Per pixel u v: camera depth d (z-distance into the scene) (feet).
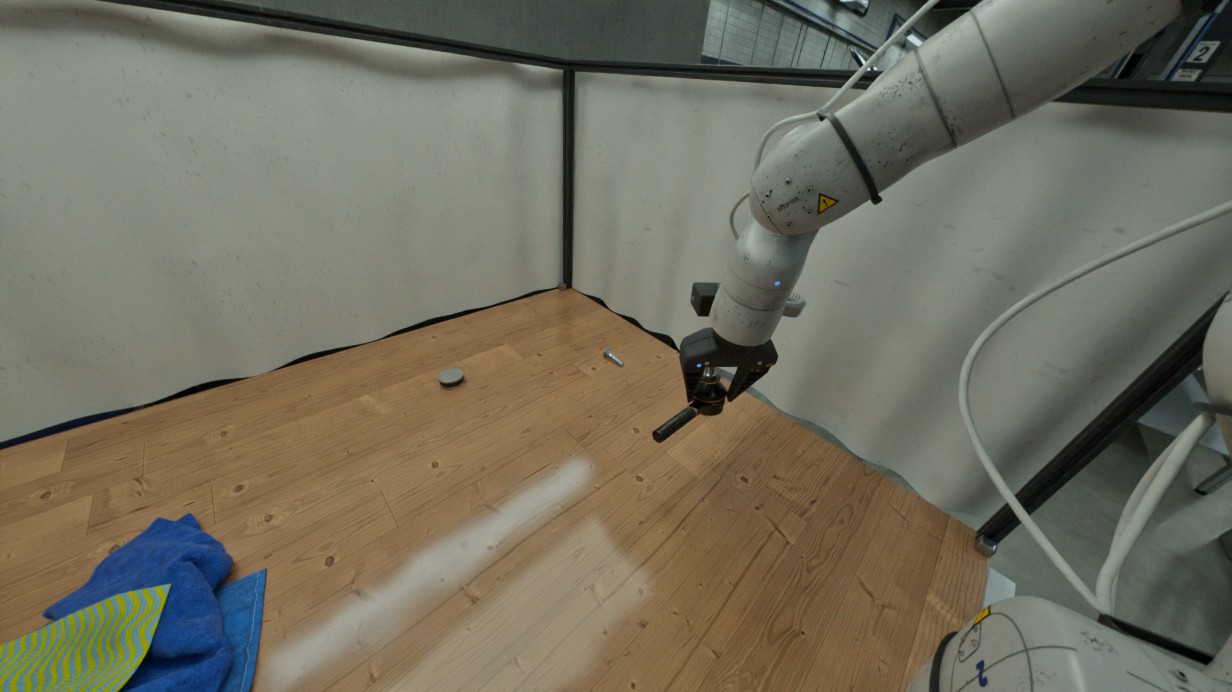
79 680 1.063
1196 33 14.773
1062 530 5.375
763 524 1.787
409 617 1.354
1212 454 7.071
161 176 1.742
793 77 1.759
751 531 1.751
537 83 2.779
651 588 1.508
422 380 2.405
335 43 1.958
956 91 0.710
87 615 1.152
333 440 1.959
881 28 31.333
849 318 2.019
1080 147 1.292
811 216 0.928
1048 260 1.450
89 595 1.246
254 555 1.475
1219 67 41.351
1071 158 1.313
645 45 6.471
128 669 1.072
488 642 1.314
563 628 1.369
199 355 2.139
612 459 2.023
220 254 1.984
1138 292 1.301
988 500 1.863
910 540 1.788
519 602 1.425
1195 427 0.597
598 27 5.756
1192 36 14.967
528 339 2.904
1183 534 5.509
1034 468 1.702
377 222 2.443
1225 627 4.462
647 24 6.321
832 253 1.983
